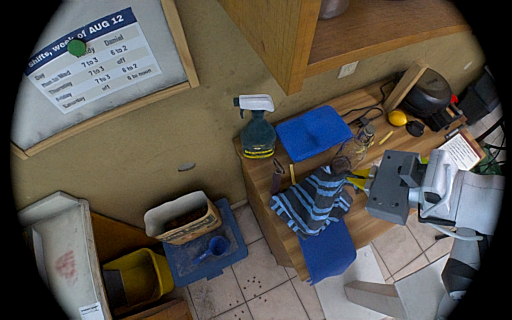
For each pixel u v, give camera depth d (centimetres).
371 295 94.7
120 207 81.9
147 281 130.6
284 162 72.0
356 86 85.1
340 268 57.3
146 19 32.7
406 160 30.0
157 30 35.1
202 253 97.5
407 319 51.4
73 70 33.2
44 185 52.3
